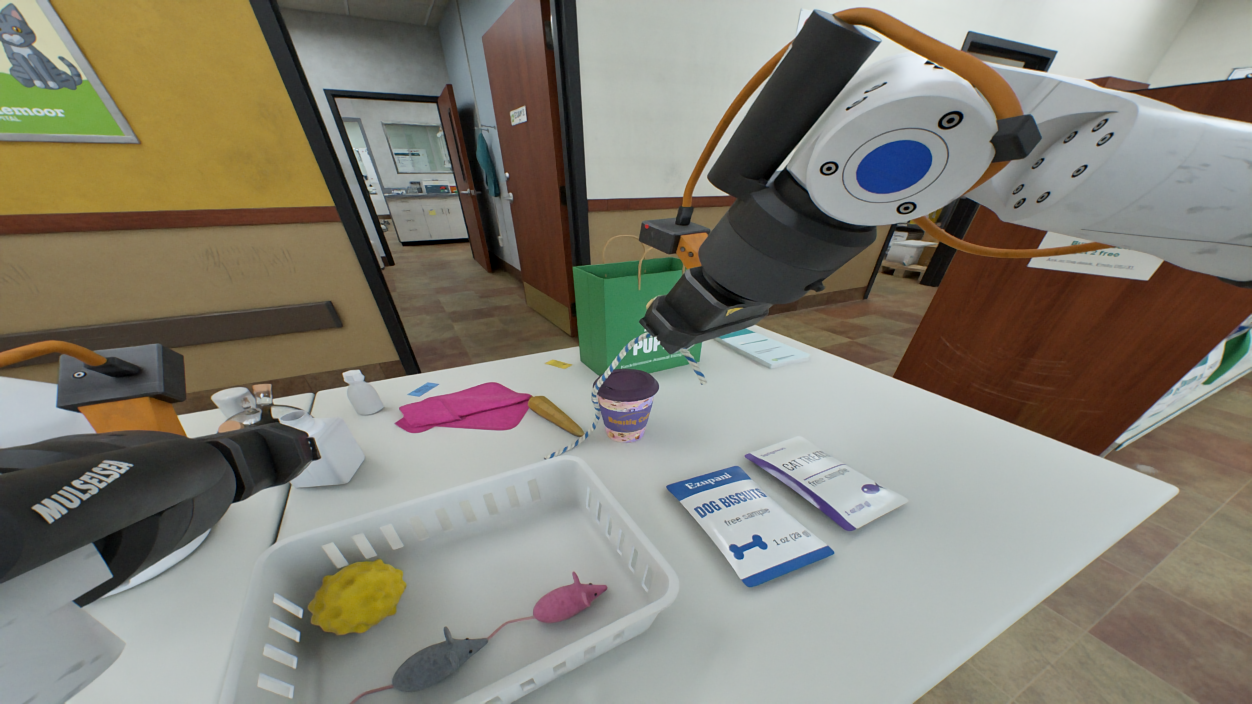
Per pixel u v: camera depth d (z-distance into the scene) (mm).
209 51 1233
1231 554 1105
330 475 473
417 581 369
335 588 306
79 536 113
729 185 240
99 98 1192
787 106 197
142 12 1144
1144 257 1171
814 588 362
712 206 2274
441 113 4107
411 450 549
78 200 1288
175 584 369
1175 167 165
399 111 5704
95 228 1329
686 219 340
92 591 158
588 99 1733
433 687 292
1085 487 478
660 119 1904
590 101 1740
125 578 164
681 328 318
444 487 483
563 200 2103
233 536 418
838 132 165
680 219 337
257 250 1547
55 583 128
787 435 577
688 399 672
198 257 1486
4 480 106
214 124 1320
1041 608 970
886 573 376
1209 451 1517
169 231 1416
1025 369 1489
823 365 790
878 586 364
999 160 159
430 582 368
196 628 333
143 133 1268
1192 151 162
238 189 1430
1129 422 1299
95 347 1486
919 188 173
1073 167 186
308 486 480
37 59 1112
